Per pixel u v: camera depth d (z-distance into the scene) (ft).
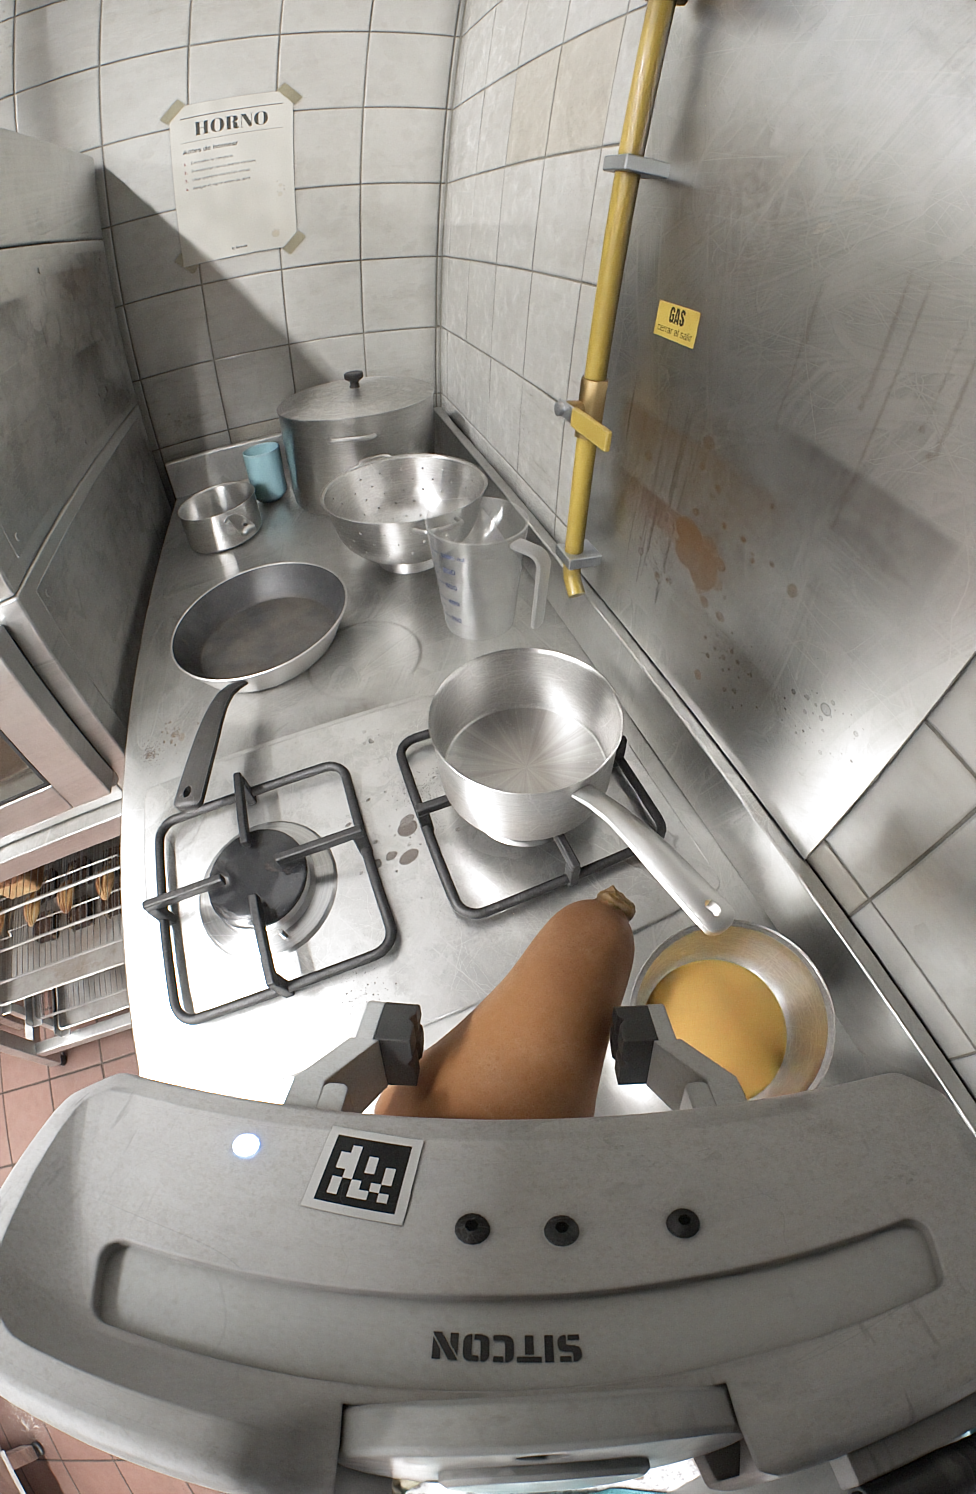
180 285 1.715
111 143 0.836
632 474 1.561
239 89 1.001
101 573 1.585
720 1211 0.249
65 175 0.680
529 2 0.838
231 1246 0.169
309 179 1.644
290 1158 0.234
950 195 0.491
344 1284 0.172
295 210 1.754
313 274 2.120
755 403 1.048
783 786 1.435
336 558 2.377
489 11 1.015
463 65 1.375
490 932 1.426
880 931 1.286
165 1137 0.213
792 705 1.305
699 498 1.337
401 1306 0.174
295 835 1.465
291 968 1.241
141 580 2.040
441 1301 0.182
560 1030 0.453
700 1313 0.192
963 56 0.305
